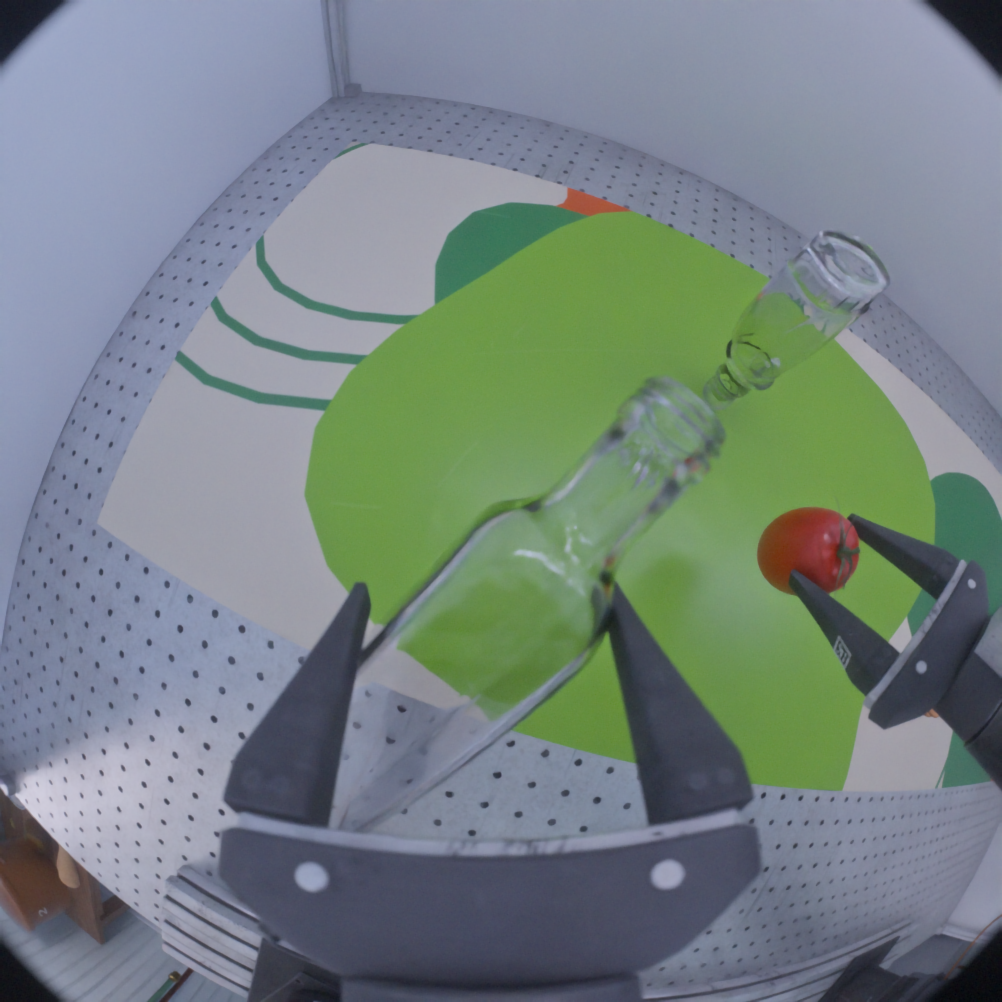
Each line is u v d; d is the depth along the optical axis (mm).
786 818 283
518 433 342
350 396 339
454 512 325
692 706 96
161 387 329
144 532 300
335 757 95
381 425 336
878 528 194
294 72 351
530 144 435
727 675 312
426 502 325
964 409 424
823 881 263
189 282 363
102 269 283
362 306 359
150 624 285
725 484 348
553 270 383
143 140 233
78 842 212
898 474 373
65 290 248
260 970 178
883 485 367
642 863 61
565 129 451
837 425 376
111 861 216
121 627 280
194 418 325
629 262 394
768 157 372
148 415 322
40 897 264
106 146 196
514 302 371
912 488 371
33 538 284
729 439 358
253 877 55
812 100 261
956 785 287
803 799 288
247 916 217
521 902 56
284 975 180
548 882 59
